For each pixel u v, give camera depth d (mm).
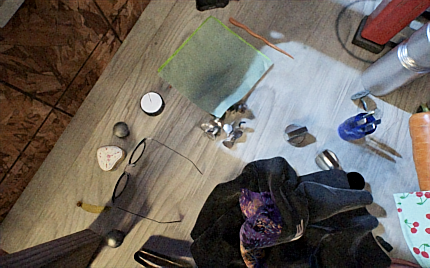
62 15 396
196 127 517
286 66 546
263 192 447
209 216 458
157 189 489
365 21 546
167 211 480
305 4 581
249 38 562
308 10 577
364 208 474
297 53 553
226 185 448
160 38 562
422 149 469
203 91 528
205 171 497
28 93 404
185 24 570
